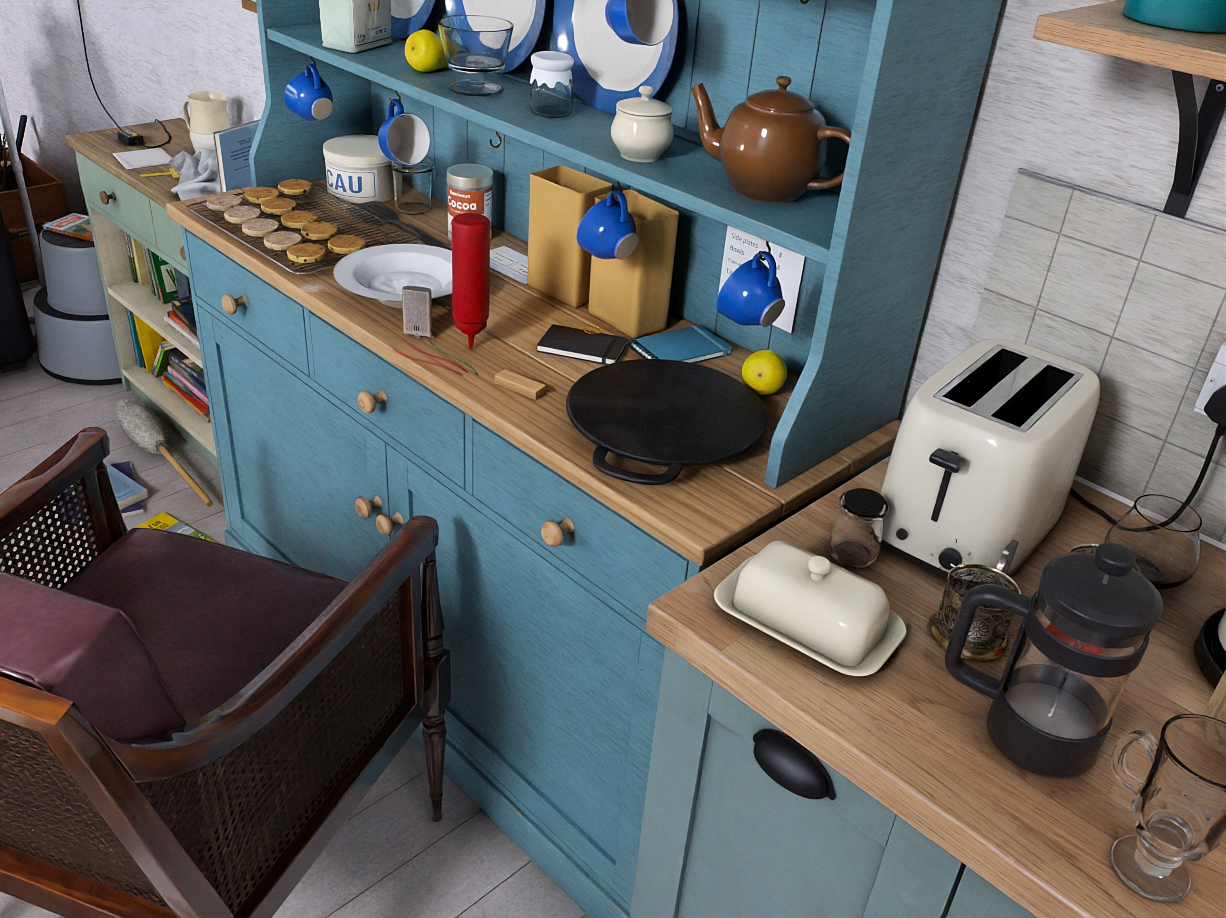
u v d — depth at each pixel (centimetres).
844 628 105.3
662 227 164.0
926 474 116.4
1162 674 110.2
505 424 148.3
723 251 168.2
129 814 109.6
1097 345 132.5
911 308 144.1
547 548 154.5
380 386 173.7
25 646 102.4
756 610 111.2
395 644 165.8
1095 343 132.6
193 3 270.7
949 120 129.2
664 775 126.8
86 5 318.4
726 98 157.6
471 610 179.2
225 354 217.2
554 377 159.8
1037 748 96.2
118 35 309.4
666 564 135.9
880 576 120.5
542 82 161.7
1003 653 110.6
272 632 162.7
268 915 145.4
